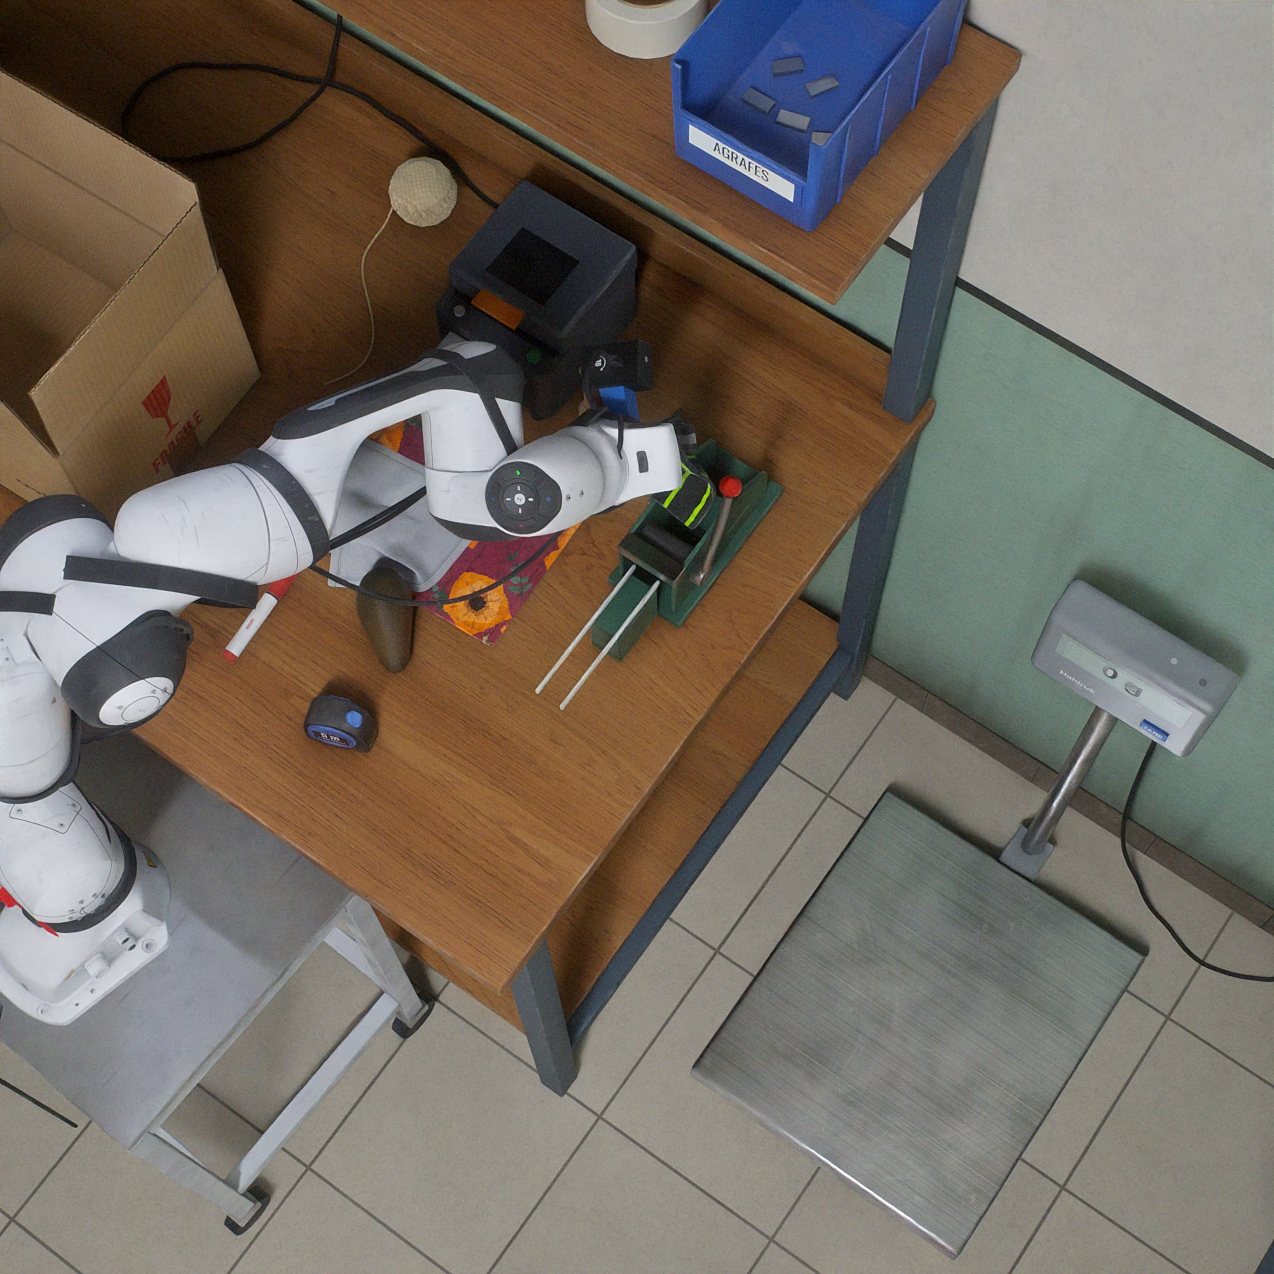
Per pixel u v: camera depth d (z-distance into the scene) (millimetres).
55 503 1774
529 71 1788
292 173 2491
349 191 2481
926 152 1753
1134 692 2342
